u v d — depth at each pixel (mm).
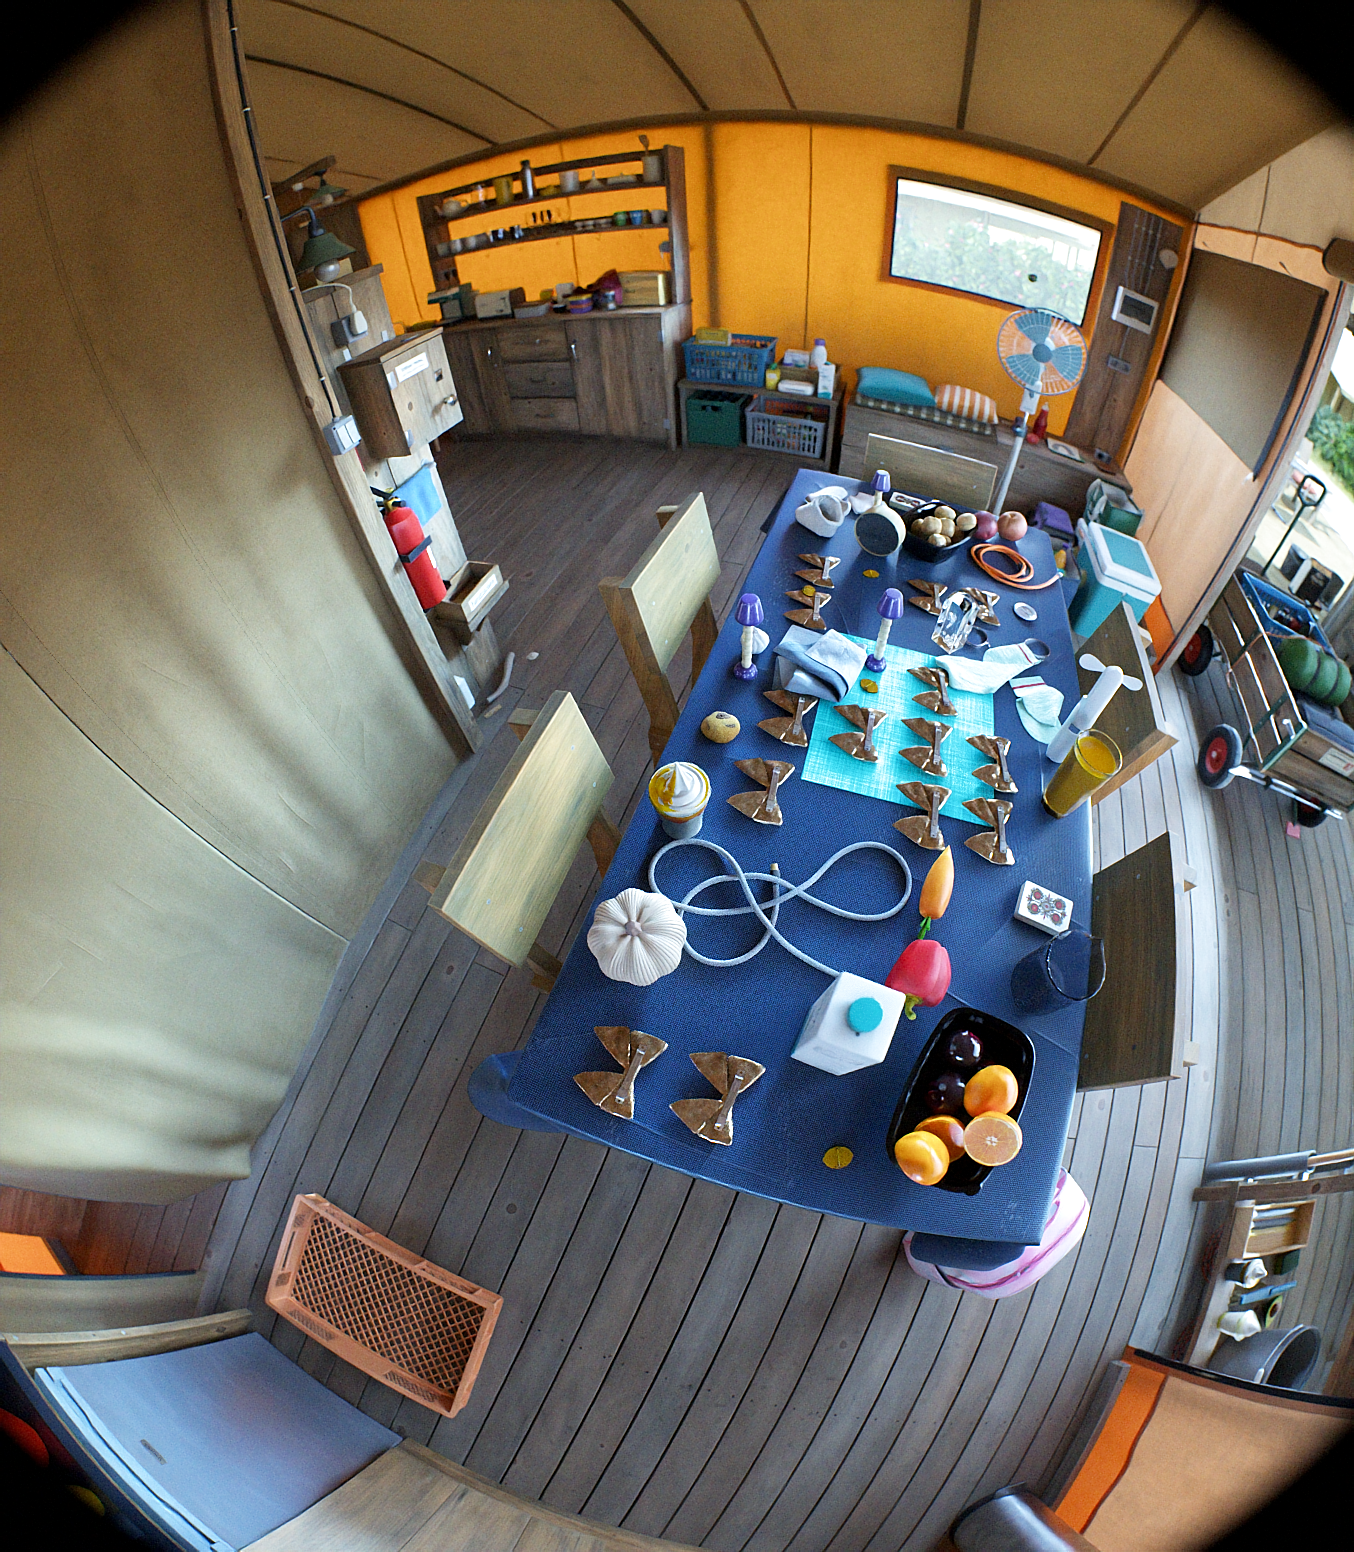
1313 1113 866
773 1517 530
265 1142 1154
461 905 703
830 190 1852
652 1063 651
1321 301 512
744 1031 668
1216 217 867
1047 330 1536
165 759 826
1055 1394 634
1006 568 1172
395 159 1829
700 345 2545
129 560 640
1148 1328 670
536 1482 614
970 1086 544
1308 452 3047
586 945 739
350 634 1251
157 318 468
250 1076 1082
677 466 2996
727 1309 951
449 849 1699
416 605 1409
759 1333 906
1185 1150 973
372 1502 347
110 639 652
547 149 1923
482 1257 1030
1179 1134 1007
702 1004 691
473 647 1944
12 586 430
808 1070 634
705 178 1965
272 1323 813
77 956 659
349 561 1171
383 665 1394
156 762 806
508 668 2085
